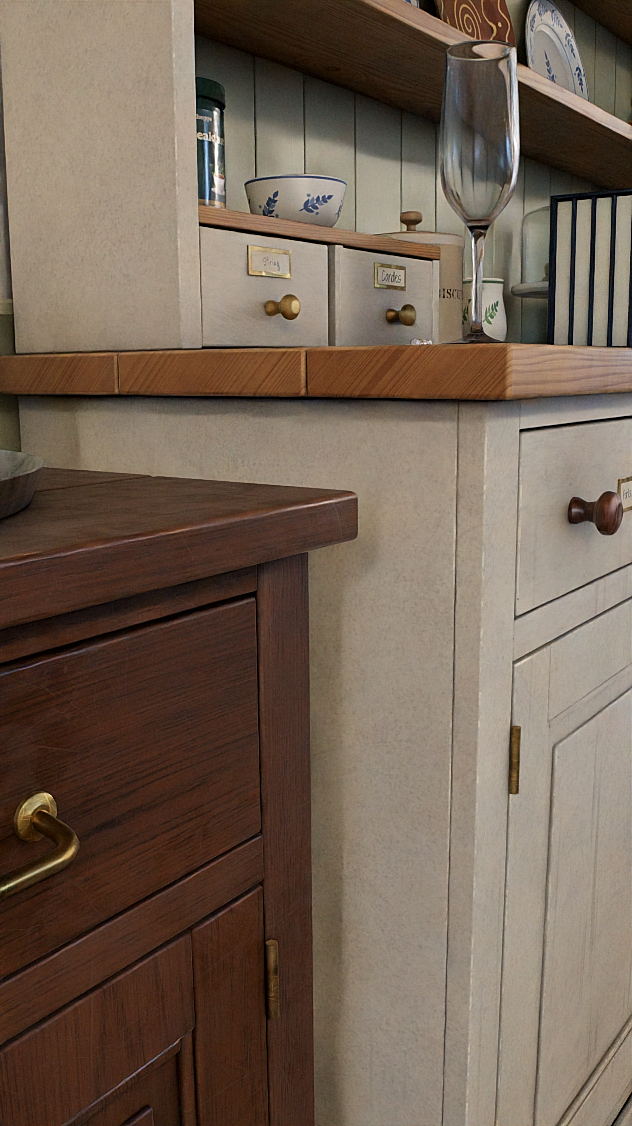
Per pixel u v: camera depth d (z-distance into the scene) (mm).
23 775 416
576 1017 926
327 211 1001
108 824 459
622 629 893
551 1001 865
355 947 775
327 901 784
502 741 711
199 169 849
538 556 724
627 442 851
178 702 488
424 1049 751
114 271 808
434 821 712
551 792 815
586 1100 974
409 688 706
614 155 1623
